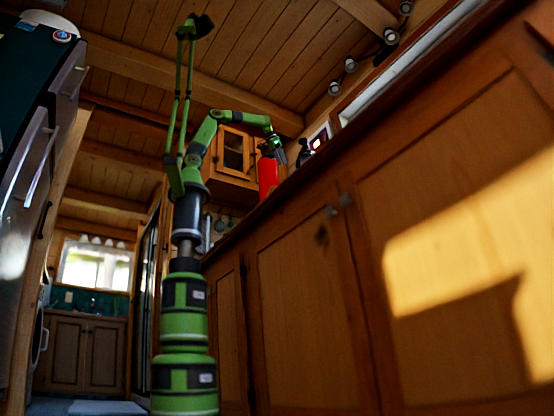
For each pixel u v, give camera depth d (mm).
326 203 915
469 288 511
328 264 859
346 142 892
